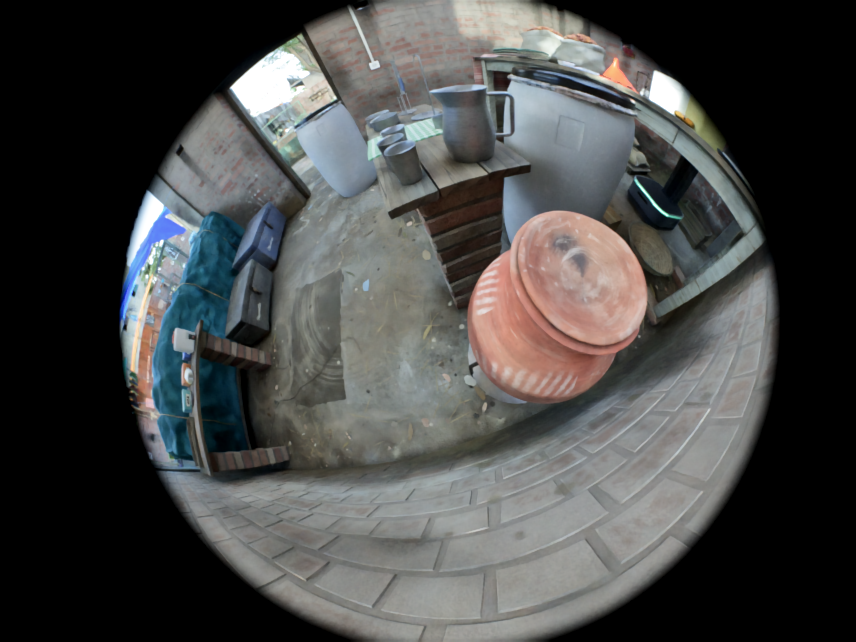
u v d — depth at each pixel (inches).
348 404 39.97
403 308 44.32
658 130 8.99
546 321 7.14
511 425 33.22
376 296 46.51
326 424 39.29
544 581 2.46
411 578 4.23
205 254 33.22
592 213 22.67
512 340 10.54
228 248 45.36
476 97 8.97
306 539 6.64
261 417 42.88
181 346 15.44
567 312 7.27
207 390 27.50
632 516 3.26
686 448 3.92
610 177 15.85
